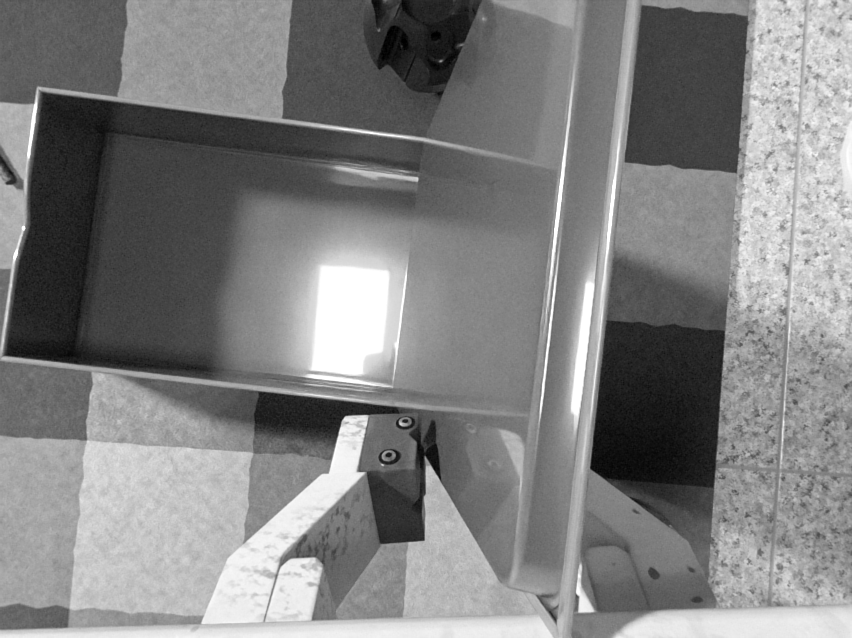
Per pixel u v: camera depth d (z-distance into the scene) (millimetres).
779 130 248
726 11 245
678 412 240
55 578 229
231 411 233
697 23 244
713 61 244
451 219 111
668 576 64
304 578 68
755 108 248
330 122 237
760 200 247
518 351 57
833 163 248
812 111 249
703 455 240
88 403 231
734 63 244
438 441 95
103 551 230
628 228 241
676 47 244
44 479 230
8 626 228
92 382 231
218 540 232
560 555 50
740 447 244
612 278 240
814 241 247
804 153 248
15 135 233
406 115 239
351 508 84
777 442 244
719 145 243
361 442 93
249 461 233
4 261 232
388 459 88
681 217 242
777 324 246
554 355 51
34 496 230
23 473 230
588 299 51
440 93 239
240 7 238
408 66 211
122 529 231
